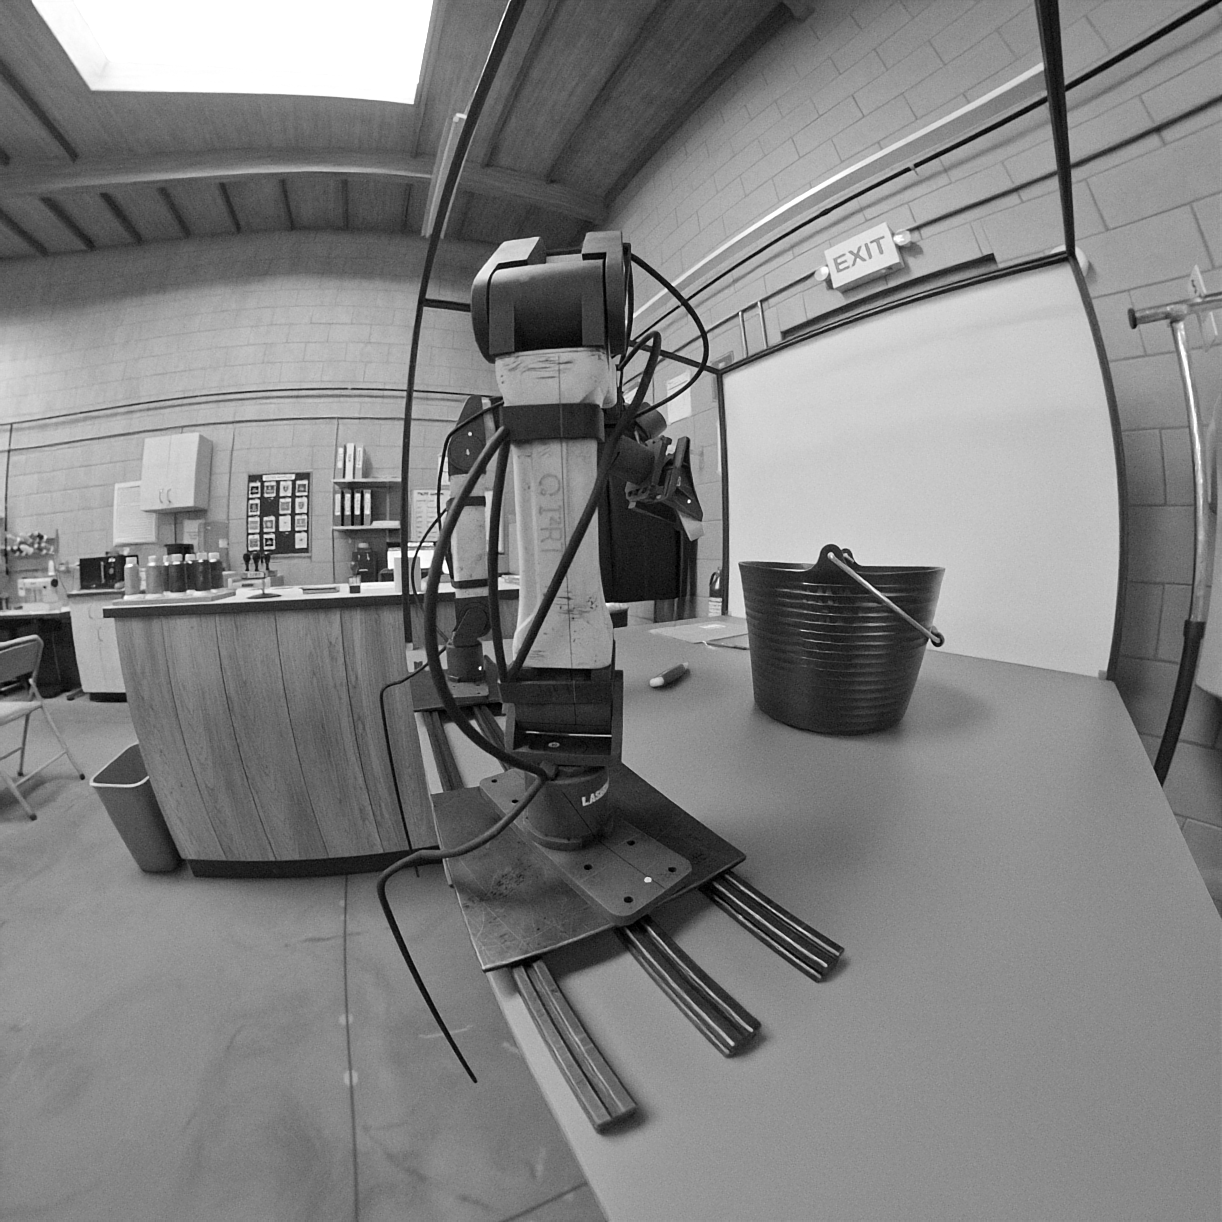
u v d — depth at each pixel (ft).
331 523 9.722
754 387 4.284
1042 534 1.815
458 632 1.983
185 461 6.740
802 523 3.911
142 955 1.181
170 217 4.742
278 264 7.730
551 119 5.875
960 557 2.464
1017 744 1.067
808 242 4.122
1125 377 1.295
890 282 3.271
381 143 5.640
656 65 4.181
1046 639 1.797
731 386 4.605
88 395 5.136
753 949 0.580
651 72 4.390
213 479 7.921
